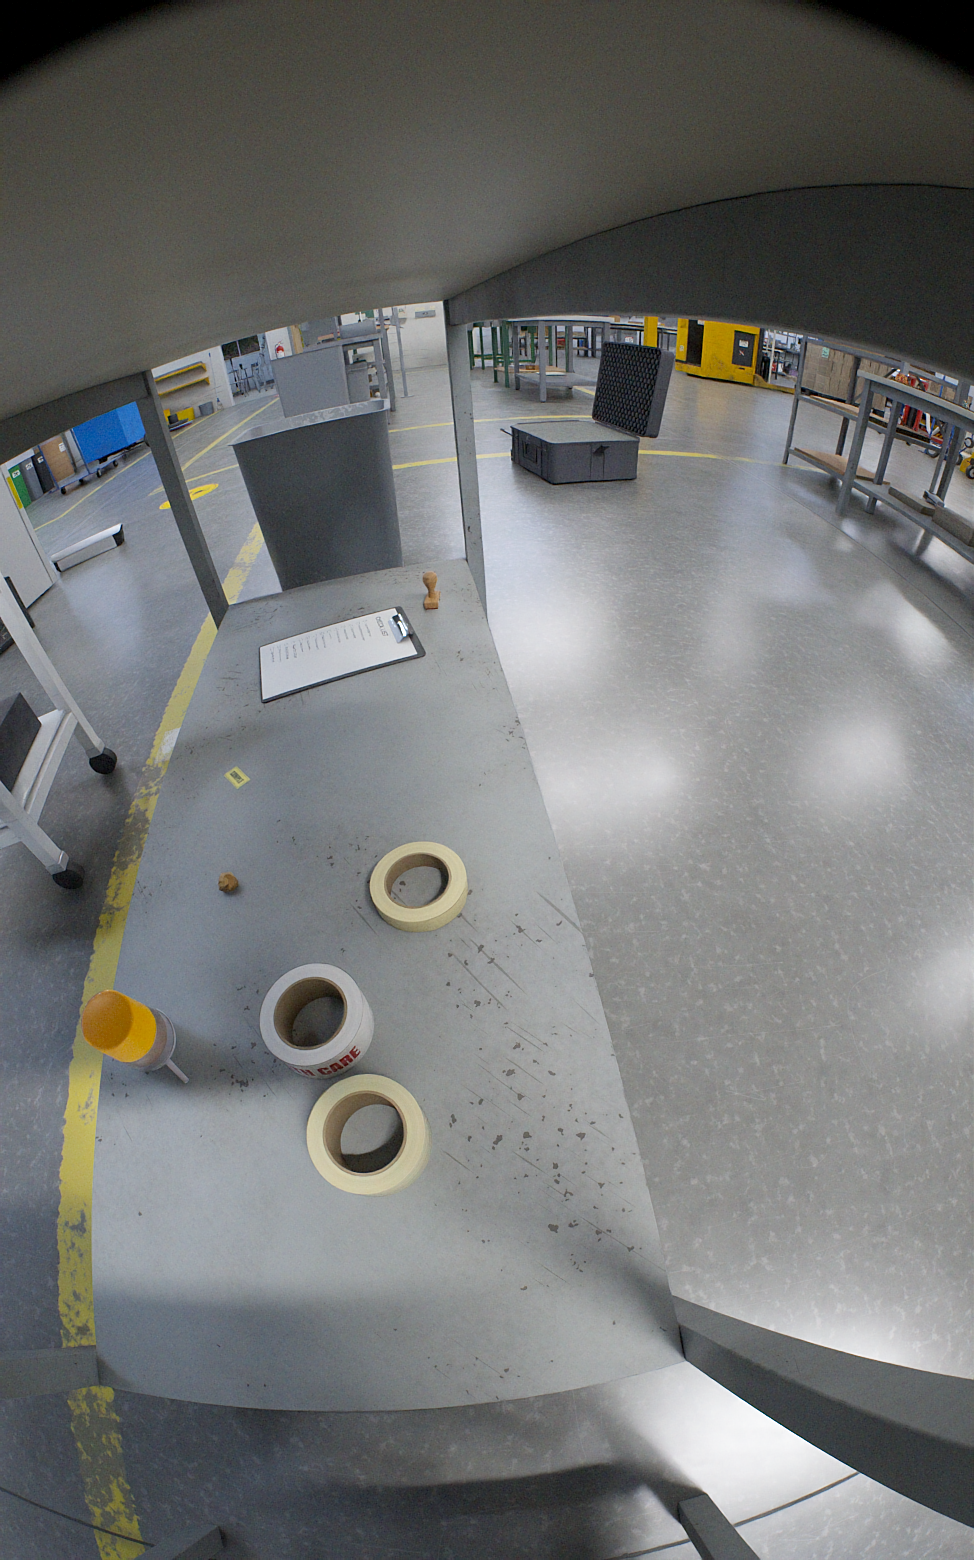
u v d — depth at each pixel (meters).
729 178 0.065
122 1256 0.448
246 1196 0.492
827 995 0.779
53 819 1.110
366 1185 0.456
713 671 1.238
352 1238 0.470
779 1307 0.546
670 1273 0.591
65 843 1.060
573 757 1.083
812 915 0.858
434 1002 0.603
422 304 6.672
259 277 0.199
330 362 2.691
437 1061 0.566
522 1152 0.511
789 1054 0.735
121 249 0.074
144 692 1.368
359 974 0.626
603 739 1.109
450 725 0.853
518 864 0.697
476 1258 0.457
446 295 0.588
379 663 0.960
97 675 1.479
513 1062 0.561
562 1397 0.514
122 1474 0.411
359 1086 0.507
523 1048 0.569
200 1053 0.579
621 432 2.102
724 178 0.066
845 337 0.087
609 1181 0.489
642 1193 0.480
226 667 1.019
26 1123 0.713
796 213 0.066
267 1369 0.394
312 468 1.167
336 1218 0.480
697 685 1.206
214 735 0.892
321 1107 0.497
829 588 1.533
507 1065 0.560
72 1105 0.735
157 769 1.163
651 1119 0.704
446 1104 0.541
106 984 0.858
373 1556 0.383
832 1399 0.162
